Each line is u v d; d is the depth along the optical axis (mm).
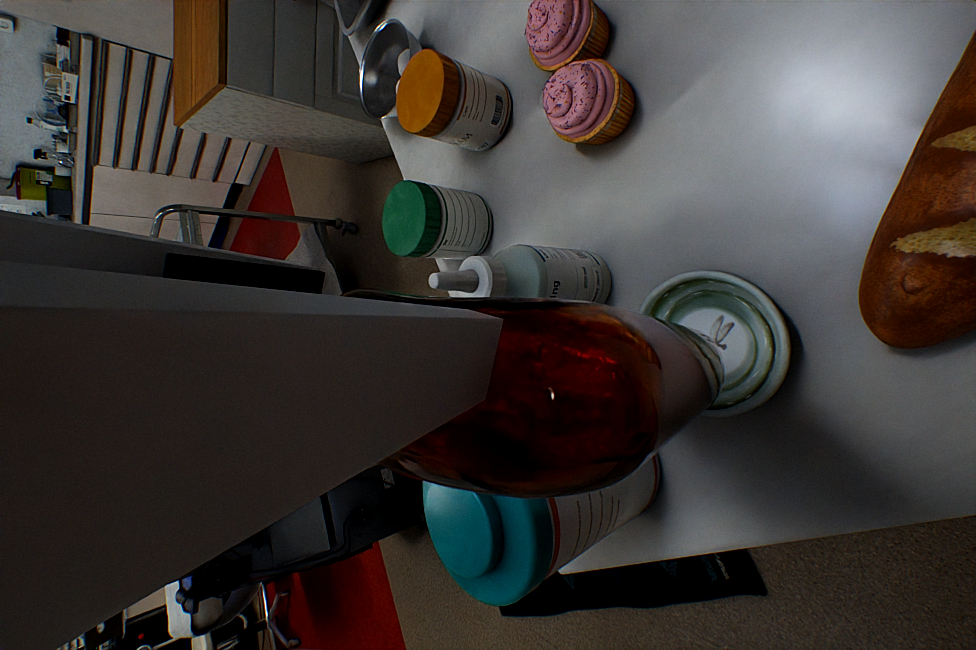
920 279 212
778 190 286
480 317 70
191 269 74
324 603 2607
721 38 309
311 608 2741
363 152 1990
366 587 2253
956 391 231
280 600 3115
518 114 442
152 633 3098
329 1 1429
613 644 1259
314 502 1630
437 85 394
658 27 340
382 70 576
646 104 348
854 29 258
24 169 3251
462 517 263
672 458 338
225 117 1566
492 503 256
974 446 227
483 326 70
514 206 448
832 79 266
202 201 3406
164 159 2970
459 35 503
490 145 462
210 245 3971
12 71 2746
